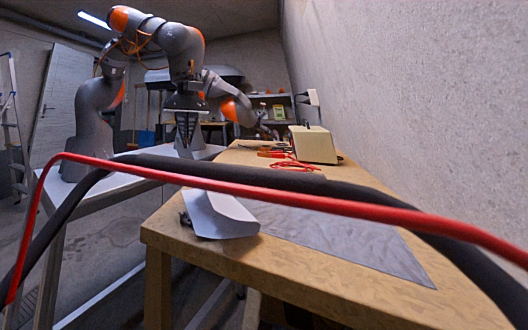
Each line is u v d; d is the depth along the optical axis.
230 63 3.388
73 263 1.211
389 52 0.387
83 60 3.243
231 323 0.855
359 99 0.573
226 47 3.521
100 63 0.855
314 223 0.352
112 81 0.884
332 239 0.308
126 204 1.966
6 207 1.886
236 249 0.297
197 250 0.306
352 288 0.225
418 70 0.317
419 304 0.202
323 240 0.307
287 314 0.630
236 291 0.981
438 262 0.253
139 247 1.354
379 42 0.416
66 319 0.767
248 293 0.738
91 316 0.894
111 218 1.716
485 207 0.240
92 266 1.188
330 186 0.177
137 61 4.514
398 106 0.389
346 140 0.759
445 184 0.300
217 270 0.284
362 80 0.531
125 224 1.627
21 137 1.805
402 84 0.365
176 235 0.334
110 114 5.548
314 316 0.645
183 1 2.349
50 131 2.481
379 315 0.199
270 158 0.786
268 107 2.871
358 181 0.526
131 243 1.395
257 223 0.337
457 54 0.244
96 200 0.610
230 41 3.518
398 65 0.367
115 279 1.096
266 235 0.327
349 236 0.313
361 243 0.295
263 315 0.656
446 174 0.295
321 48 0.882
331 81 0.822
